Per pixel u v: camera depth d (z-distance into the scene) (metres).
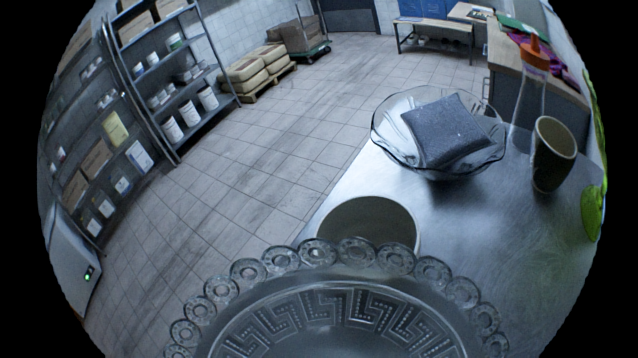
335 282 0.165
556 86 0.442
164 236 1.637
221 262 1.388
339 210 0.277
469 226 0.273
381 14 3.124
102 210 1.612
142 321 1.133
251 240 1.456
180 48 1.860
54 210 1.025
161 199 1.950
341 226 0.295
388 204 0.269
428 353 0.121
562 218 0.218
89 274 1.295
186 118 2.250
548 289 0.168
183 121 2.507
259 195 1.693
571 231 0.196
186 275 1.365
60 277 0.835
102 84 1.610
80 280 1.165
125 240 1.709
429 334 0.128
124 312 1.183
